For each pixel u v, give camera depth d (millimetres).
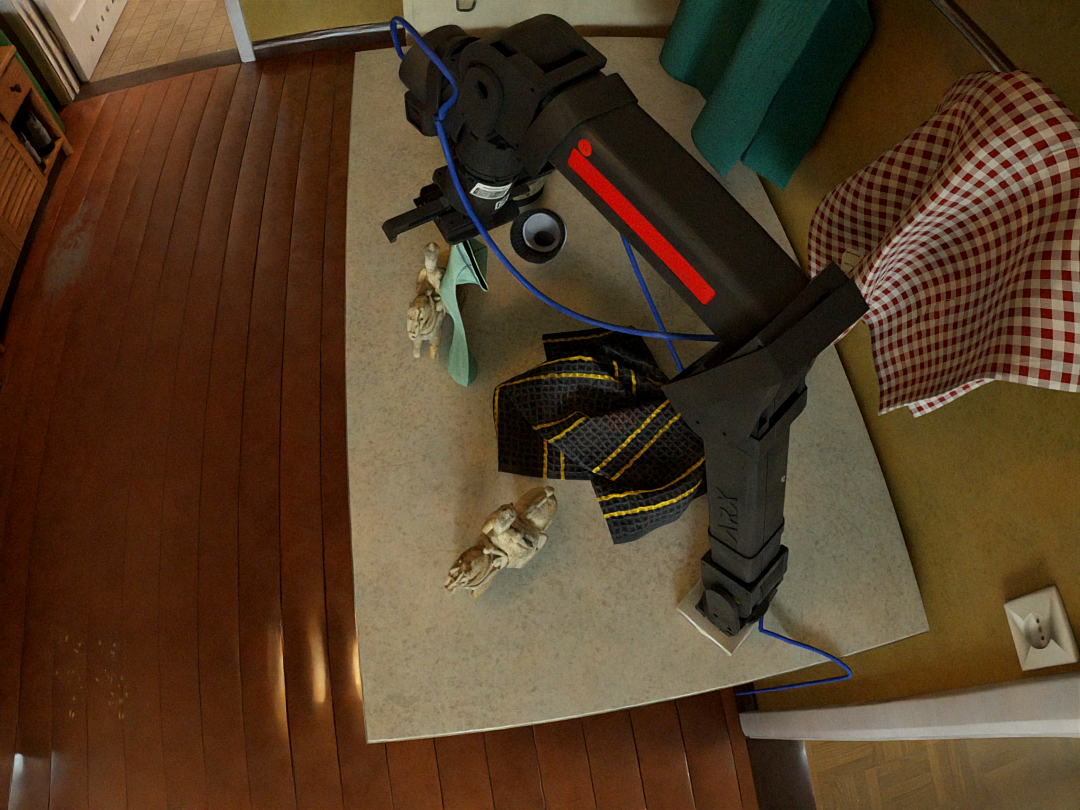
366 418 777
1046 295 388
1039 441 525
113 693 1272
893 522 749
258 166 2036
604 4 1186
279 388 1658
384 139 1003
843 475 775
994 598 597
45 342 1688
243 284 1806
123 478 1516
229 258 1849
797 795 1261
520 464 750
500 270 888
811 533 739
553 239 885
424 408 787
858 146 754
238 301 1778
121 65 2359
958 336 520
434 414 784
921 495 727
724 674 662
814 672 1028
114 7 2498
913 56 605
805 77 759
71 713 1236
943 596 688
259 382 1663
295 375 1678
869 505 758
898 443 768
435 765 1275
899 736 758
